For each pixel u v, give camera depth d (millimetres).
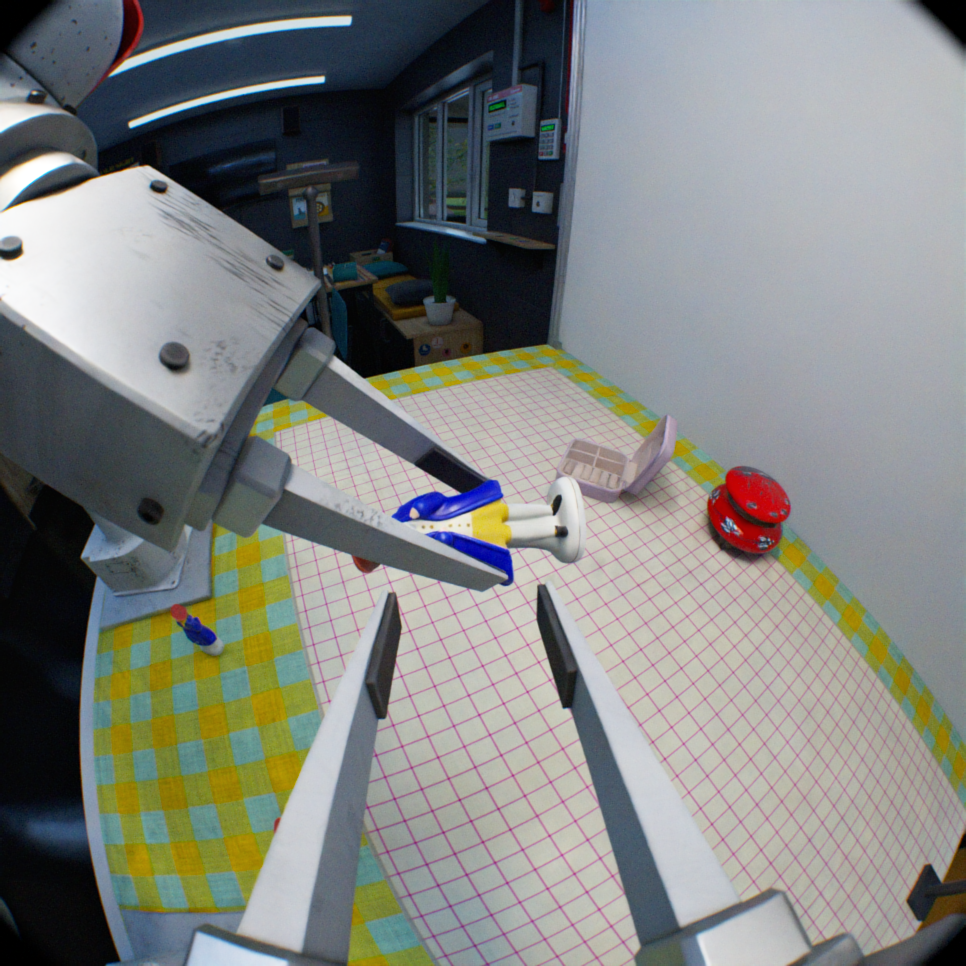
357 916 167
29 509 1263
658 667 355
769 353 459
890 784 183
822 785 219
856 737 246
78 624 971
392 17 912
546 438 647
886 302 261
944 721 204
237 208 2303
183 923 106
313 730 297
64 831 355
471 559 121
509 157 1291
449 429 657
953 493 232
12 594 940
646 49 338
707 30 232
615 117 489
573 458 593
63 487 52
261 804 231
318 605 401
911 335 244
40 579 1063
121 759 215
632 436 664
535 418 691
